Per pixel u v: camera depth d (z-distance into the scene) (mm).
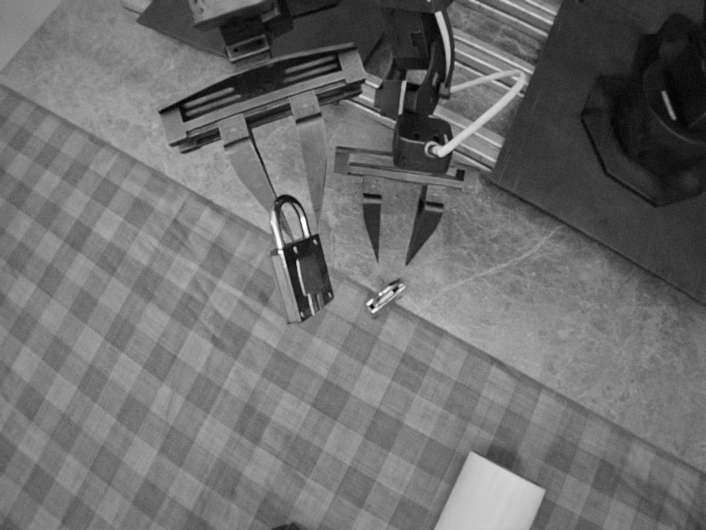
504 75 313
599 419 463
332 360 483
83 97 585
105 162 552
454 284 508
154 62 599
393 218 529
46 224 528
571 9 573
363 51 543
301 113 273
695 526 428
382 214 531
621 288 506
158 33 616
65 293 502
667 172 485
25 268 511
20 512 431
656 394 471
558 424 463
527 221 529
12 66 605
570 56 547
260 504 441
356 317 496
